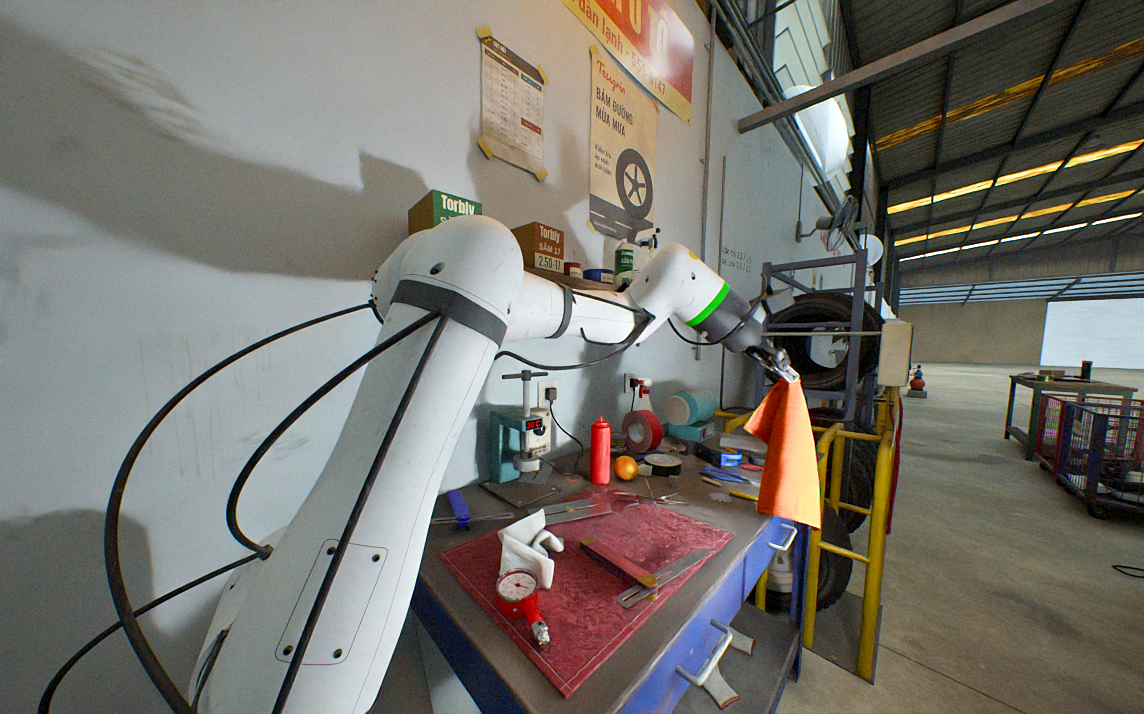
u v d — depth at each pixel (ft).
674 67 5.005
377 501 0.866
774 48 9.260
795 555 4.213
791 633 4.144
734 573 2.110
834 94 5.777
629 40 4.190
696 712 3.248
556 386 3.734
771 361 2.146
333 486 0.865
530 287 1.732
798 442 2.144
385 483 0.876
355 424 0.901
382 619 0.872
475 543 2.132
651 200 4.806
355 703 0.847
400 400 0.893
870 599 4.100
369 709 0.918
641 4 4.355
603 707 1.198
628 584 1.787
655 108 4.713
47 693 1.009
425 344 0.910
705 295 1.991
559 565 1.932
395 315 0.943
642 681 1.305
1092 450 8.022
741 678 3.582
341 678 0.806
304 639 0.717
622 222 4.378
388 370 0.903
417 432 0.908
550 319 1.841
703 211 5.787
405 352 0.905
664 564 1.951
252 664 0.756
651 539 2.196
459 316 0.923
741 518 2.500
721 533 2.274
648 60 4.507
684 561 1.892
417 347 0.907
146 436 0.958
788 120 8.456
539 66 3.289
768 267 6.432
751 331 2.059
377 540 0.859
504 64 3.038
